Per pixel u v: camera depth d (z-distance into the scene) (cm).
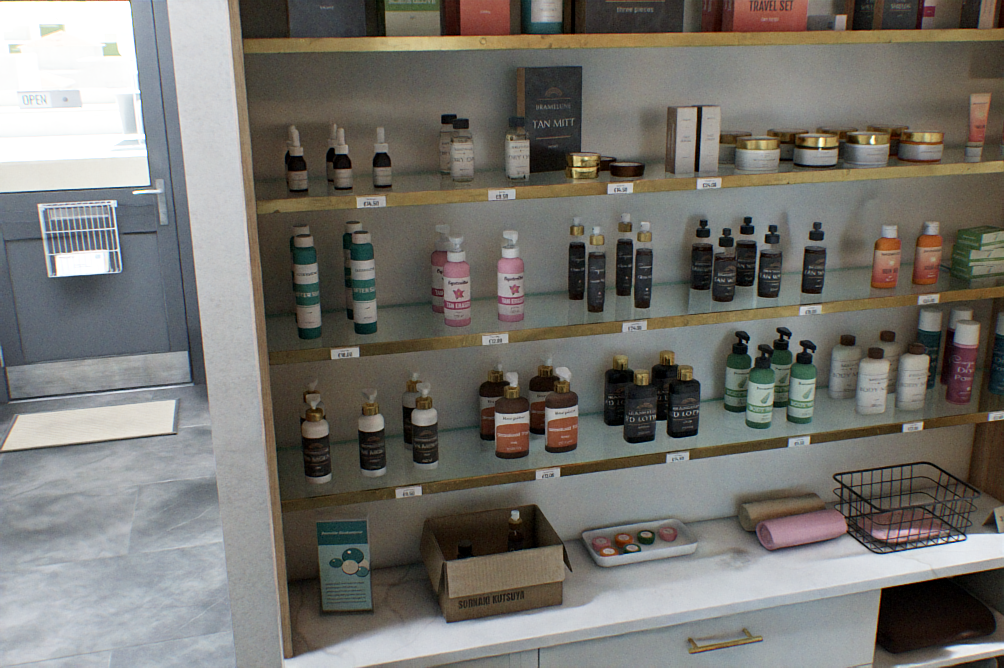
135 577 345.0
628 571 219.9
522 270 189.9
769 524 226.6
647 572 219.5
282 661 213.3
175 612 324.0
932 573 220.4
